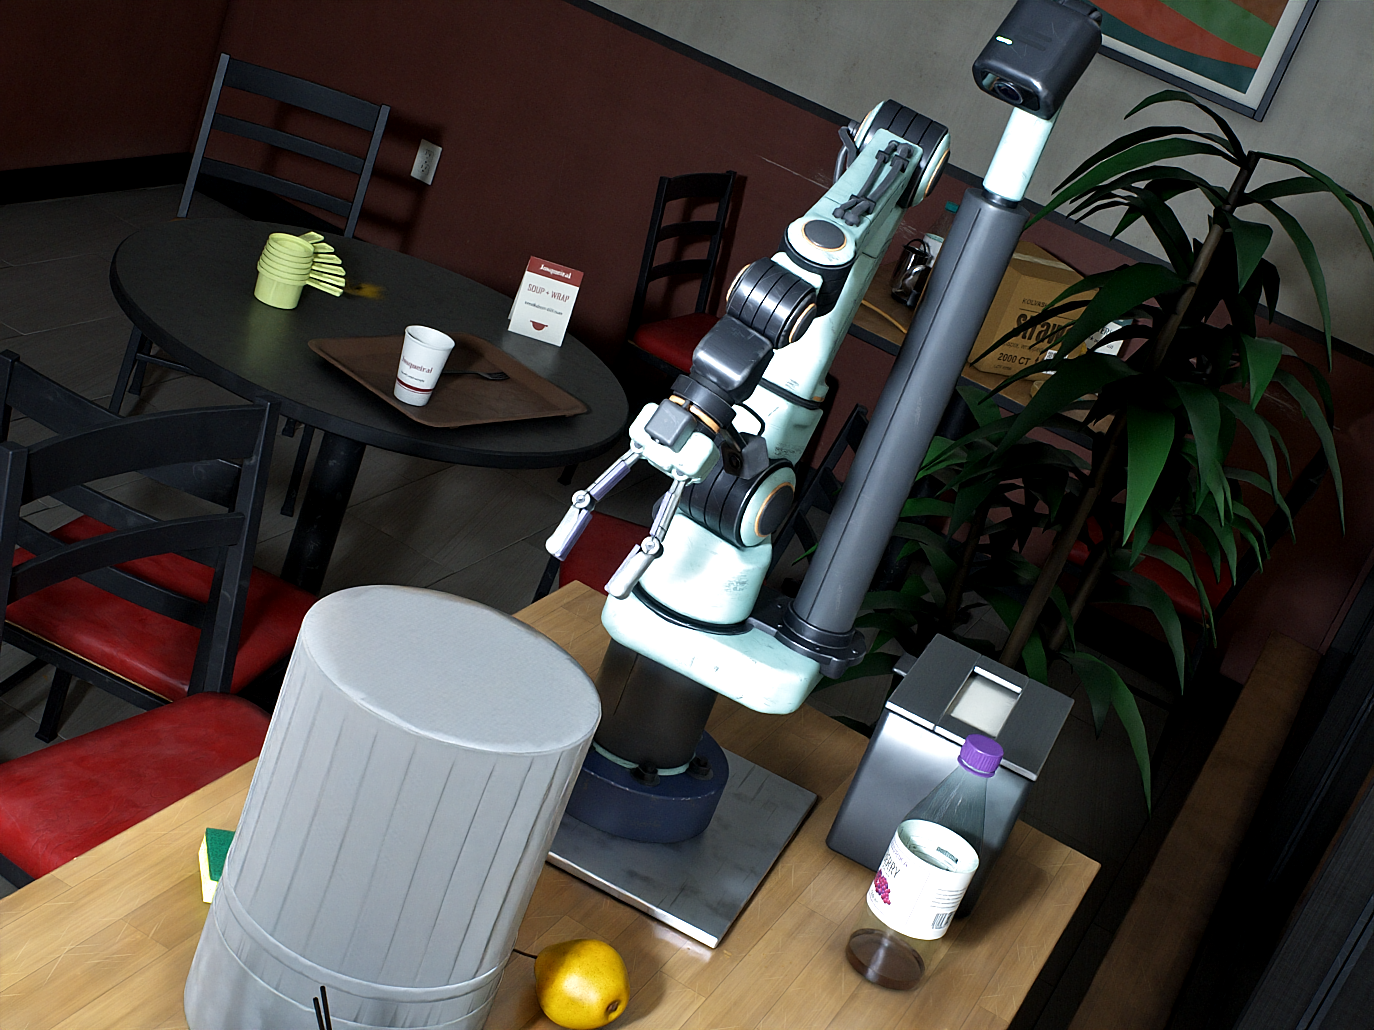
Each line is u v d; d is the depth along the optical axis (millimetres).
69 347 4832
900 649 4964
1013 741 1742
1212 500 2880
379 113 4538
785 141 5438
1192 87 4977
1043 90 1440
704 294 5271
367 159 4563
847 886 1743
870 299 4826
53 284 5145
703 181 5083
